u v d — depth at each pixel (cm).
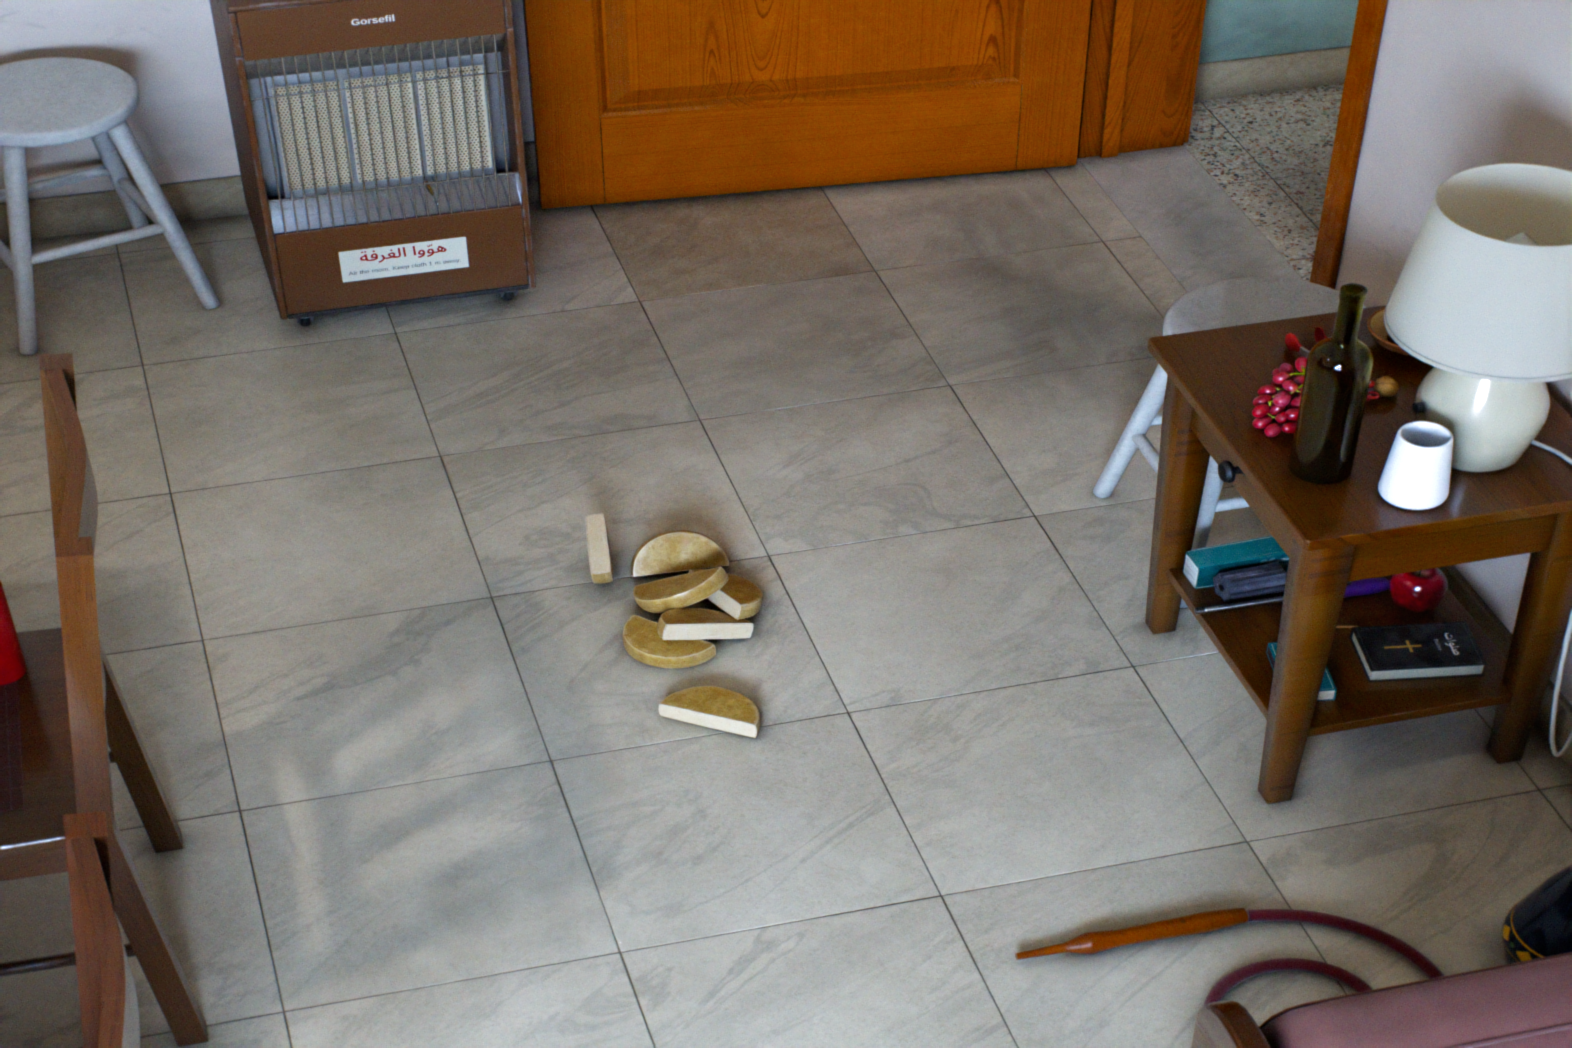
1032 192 497.4
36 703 316.0
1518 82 345.3
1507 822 360.5
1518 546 339.0
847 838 357.9
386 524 414.3
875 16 473.6
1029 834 358.6
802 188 498.6
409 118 434.6
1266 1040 255.0
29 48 457.7
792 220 489.1
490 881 351.3
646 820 360.7
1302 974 338.0
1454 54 359.9
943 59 482.4
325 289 450.0
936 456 429.0
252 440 432.5
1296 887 350.5
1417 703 359.1
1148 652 389.3
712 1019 331.8
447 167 438.9
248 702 380.3
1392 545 332.8
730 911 346.9
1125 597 399.7
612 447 431.0
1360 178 394.8
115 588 401.3
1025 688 382.9
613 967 338.9
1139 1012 332.8
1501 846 356.8
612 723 376.7
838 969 338.7
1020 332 458.7
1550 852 355.8
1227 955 340.6
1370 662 362.4
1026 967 338.9
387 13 416.1
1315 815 361.6
